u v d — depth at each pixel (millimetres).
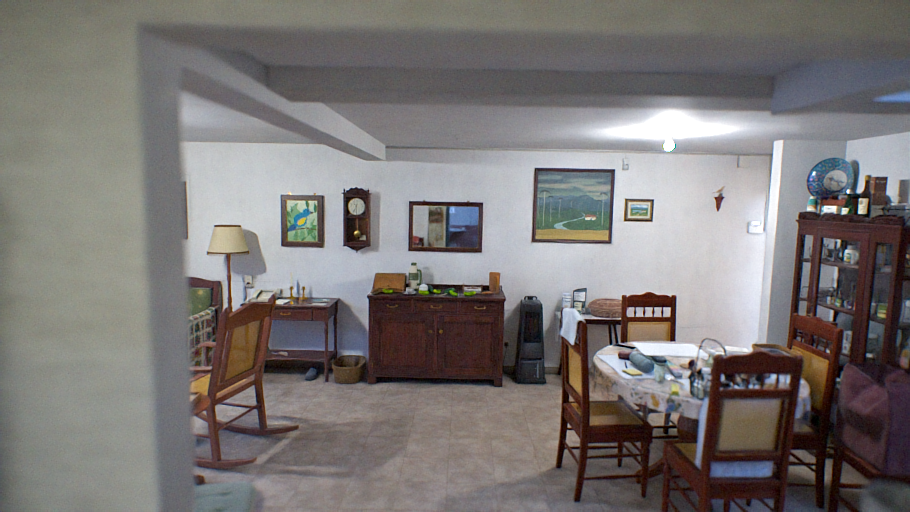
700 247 5198
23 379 1090
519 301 5273
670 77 2038
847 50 1080
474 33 1024
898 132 3479
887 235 3116
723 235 5183
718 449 2479
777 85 2007
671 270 5225
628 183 5137
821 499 3038
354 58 1908
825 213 3633
